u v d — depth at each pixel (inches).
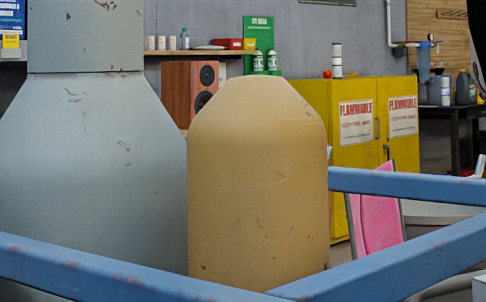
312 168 21.65
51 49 26.44
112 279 17.81
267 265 20.68
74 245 24.14
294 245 21.02
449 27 292.71
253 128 21.05
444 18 290.19
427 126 277.34
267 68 213.27
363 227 92.18
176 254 26.28
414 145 236.23
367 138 217.43
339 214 205.44
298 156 21.30
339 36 240.33
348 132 210.77
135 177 25.15
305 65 226.73
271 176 20.91
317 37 231.89
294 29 223.93
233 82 22.39
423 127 275.19
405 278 18.71
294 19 224.22
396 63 264.24
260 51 211.54
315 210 21.65
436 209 125.48
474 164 297.36
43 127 25.20
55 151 24.65
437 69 282.07
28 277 19.99
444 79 245.76
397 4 267.06
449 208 125.07
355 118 213.65
